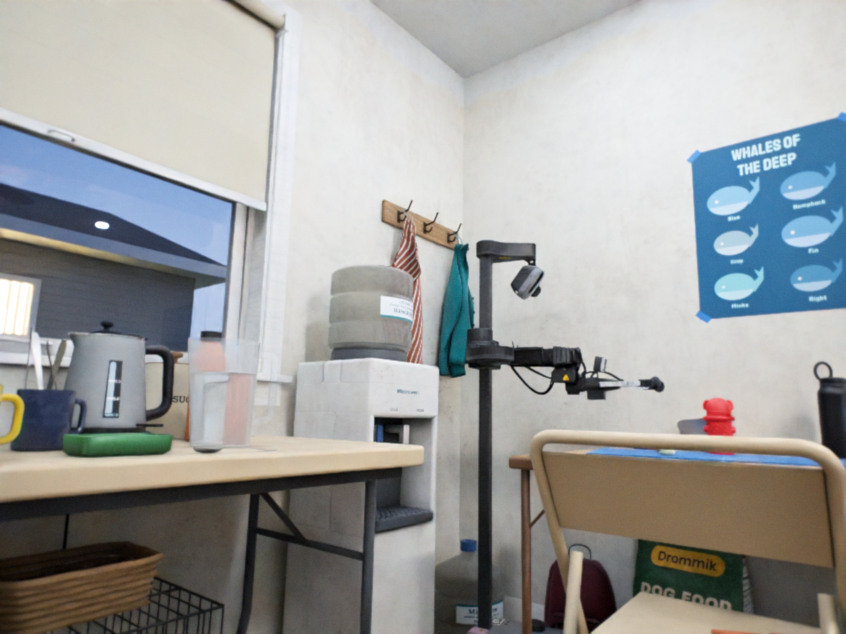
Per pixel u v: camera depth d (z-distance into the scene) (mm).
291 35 1893
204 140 1605
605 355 2099
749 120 1899
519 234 2414
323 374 1663
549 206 2340
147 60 1498
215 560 1537
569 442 878
